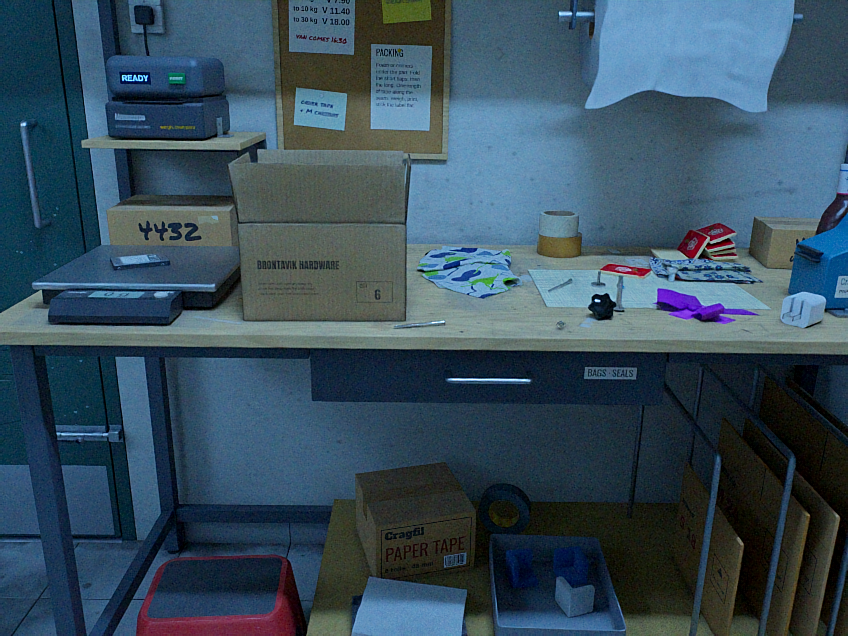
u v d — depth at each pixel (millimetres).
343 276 1270
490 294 1454
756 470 1667
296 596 1735
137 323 1273
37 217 1821
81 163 1836
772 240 1664
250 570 1693
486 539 1922
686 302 1384
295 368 2002
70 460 2085
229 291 1460
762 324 1308
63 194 1859
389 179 1214
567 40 1749
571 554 1776
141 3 1711
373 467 2093
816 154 1829
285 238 1246
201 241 1640
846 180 1535
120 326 1257
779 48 1452
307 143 1813
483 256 1740
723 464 1846
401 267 1268
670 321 1318
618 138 1817
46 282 1316
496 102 1792
